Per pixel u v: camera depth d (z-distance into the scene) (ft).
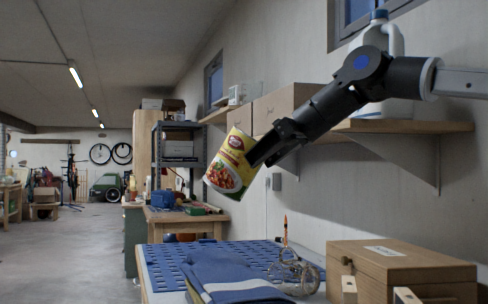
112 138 44.978
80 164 44.164
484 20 3.052
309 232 5.850
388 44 3.268
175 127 13.847
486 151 3.026
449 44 3.377
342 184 4.990
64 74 17.811
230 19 10.241
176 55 14.554
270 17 7.472
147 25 11.386
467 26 3.202
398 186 3.983
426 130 3.069
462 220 3.233
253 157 2.224
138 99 24.757
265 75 7.704
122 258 18.000
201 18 10.810
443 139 3.431
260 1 8.023
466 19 3.212
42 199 29.054
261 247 5.835
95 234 23.951
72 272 15.673
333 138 4.113
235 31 9.778
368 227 4.459
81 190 42.422
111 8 10.143
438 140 3.463
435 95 1.889
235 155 2.254
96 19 10.930
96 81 19.315
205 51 13.282
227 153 2.275
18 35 12.350
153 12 10.397
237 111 5.796
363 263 3.033
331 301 3.566
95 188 42.271
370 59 1.989
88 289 13.589
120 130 45.189
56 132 43.640
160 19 10.903
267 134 2.093
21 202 28.225
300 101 3.920
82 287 13.802
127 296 12.900
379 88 2.005
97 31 11.933
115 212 34.531
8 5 9.984
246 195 8.801
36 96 23.830
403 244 3.533
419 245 3.696
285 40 6.775
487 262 3.010
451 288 2.809
